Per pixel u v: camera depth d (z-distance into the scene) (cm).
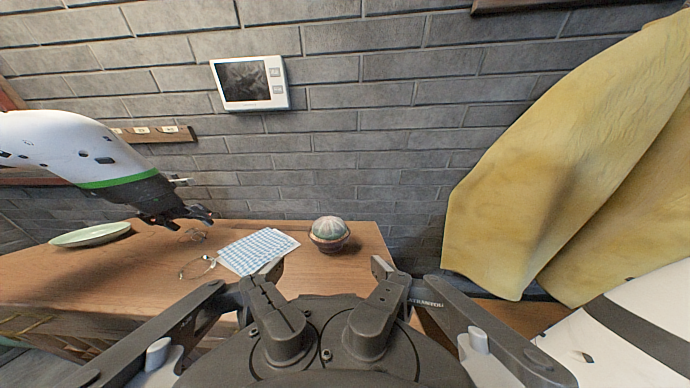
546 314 57.3
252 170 51.0
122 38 36.7
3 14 36.0
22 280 29.6
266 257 33.6
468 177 45.6
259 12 32.7
